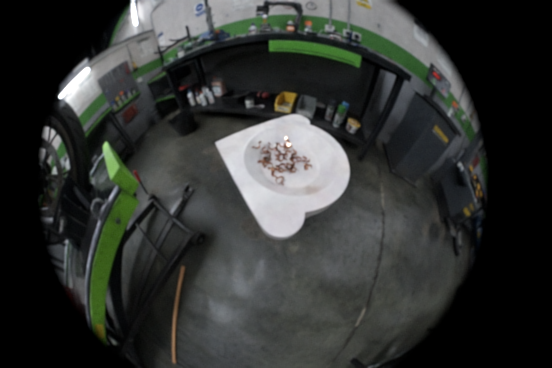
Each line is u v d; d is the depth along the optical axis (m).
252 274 0.601
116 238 0.187
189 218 0.788
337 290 0.497
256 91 1.427
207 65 1.266
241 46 0.930
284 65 1.043
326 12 0.307
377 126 0.649
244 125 1.306
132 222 0.616
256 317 0.455
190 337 0.320
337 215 0.747
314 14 0.379
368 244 0.612
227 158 0.497
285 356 0.265
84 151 0.133
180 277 0.551
